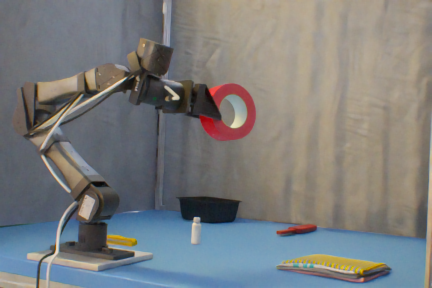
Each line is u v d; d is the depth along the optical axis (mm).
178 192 2562
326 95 2278
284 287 1274
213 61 2500
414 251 1809
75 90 1470
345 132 2244
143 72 1392
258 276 1368
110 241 1691
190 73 2545
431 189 1014
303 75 2319
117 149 2354
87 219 1434
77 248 1449
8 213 1945
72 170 1464
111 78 1422
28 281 1427
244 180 2417
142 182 2496
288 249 1740
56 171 2092
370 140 2193
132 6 2425
